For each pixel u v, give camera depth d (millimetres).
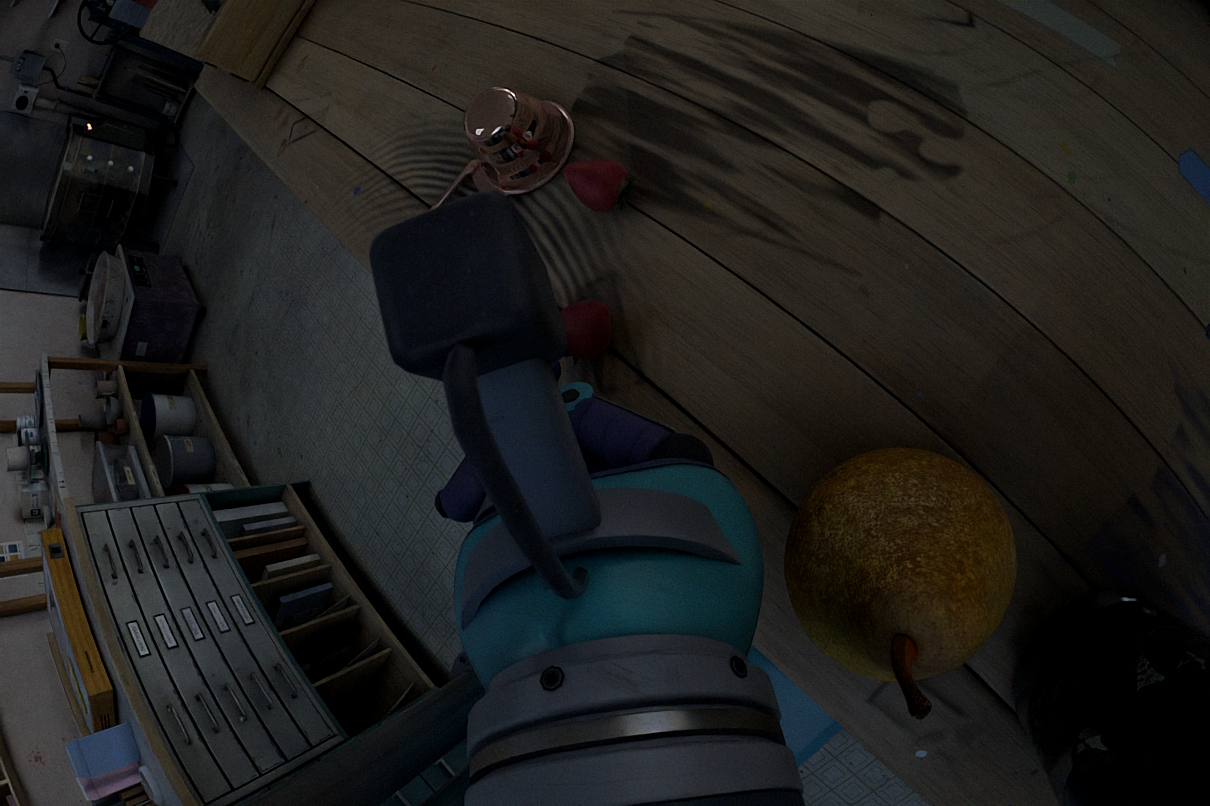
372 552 1558
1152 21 92
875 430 168
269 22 305
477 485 134
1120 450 127
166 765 666
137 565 970
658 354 202
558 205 220
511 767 64
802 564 129
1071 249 132
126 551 971
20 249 1928
